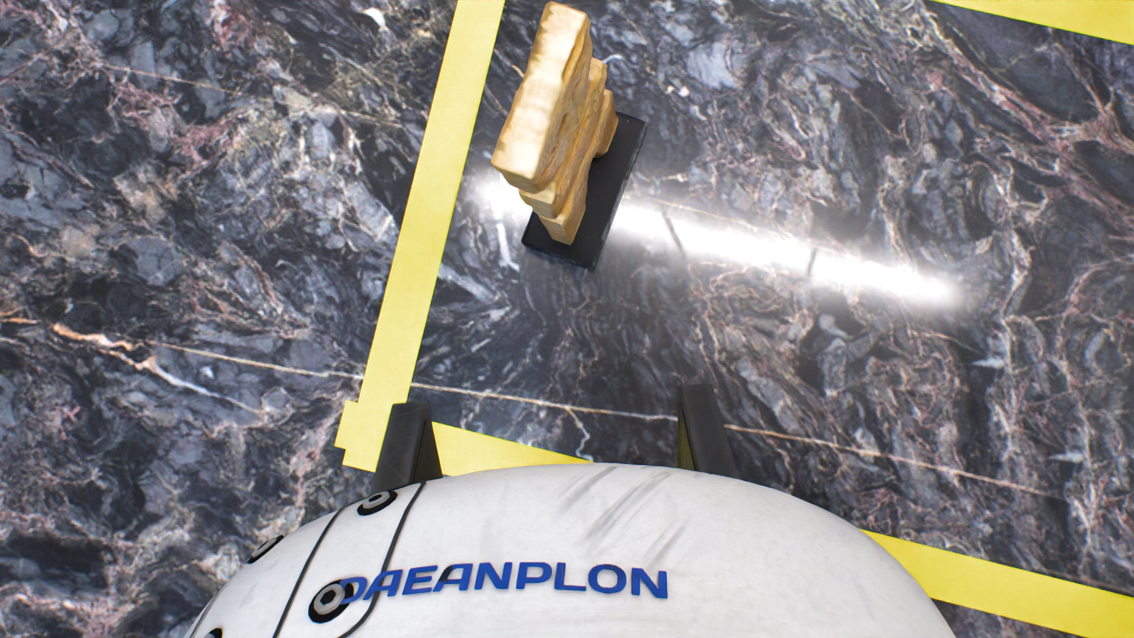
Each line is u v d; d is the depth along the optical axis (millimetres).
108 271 295
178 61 299
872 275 286
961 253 286
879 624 58
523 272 290
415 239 292
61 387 293
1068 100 288
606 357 287
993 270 285
